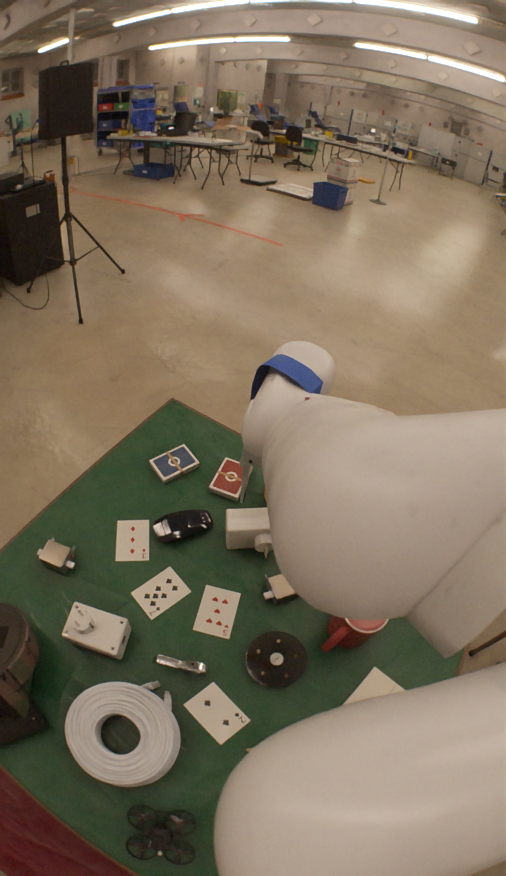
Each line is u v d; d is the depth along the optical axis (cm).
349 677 60.2
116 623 57.9
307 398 39.1
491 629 135.8
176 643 61.7
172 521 75.2
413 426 14.8
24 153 938.1
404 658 62.8
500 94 779.5
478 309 338.9
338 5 476.9
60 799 39.0
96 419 191.7
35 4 317.8
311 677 59.9
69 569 67.9
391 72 932.8
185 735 51.0
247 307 279.7
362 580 13.0
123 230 376.7
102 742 46.7
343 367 242.3
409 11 414.0
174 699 55.0
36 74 983.0
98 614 58.4
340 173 493.9
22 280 280.7
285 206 486.8
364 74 1354.5
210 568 72.3
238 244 365.8
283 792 8.0
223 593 69.1
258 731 52.8
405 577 12.8
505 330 318.6
